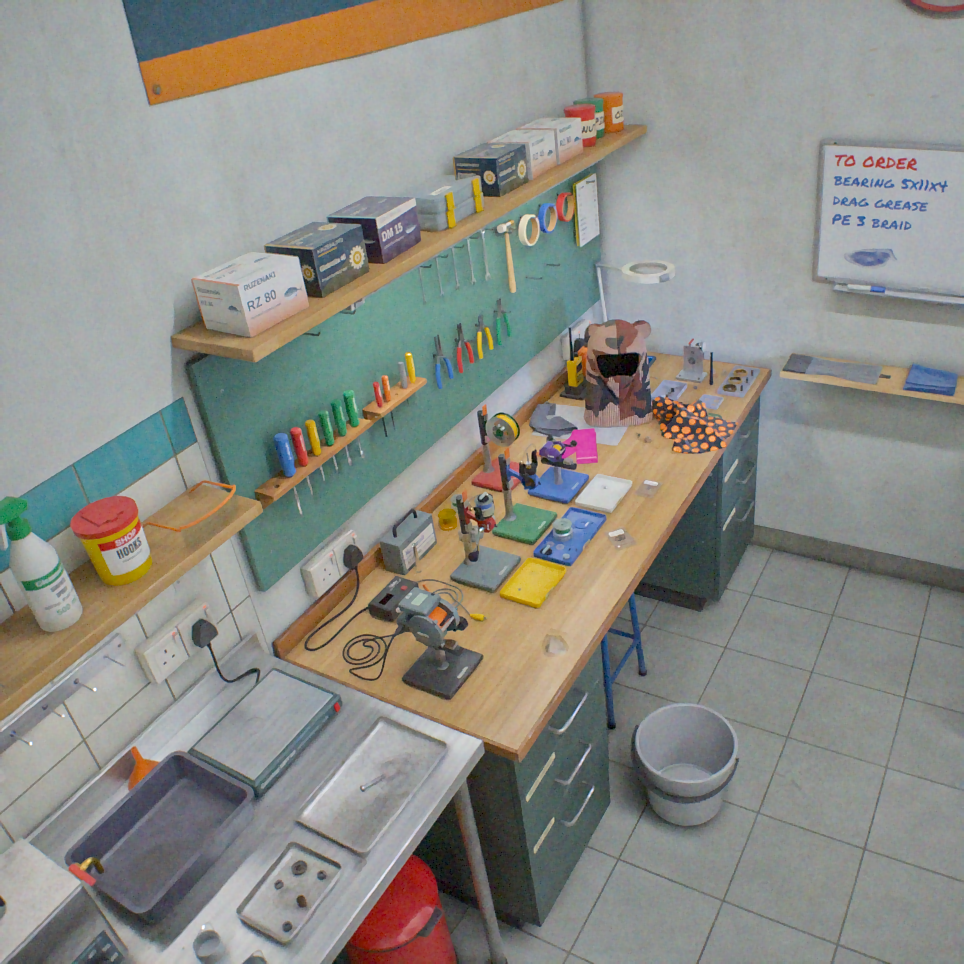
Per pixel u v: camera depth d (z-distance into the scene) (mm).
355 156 1938
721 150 2726
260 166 1703
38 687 1274
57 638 1341
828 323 2836
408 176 2117
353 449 2084
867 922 2088
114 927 1382
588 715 2102
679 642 3024
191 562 1506
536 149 2278
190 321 1627
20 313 1328
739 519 3018
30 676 1270
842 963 2007
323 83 1807
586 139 2557
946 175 2416
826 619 3037
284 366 1831
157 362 1578
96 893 1441
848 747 2559
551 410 2882
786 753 2570
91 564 1508
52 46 1282
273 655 2004
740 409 2774
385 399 2117
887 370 2773
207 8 1511
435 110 2159
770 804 2425
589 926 2173
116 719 1632
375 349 2087
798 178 2649
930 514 2987
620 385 2648
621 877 2284
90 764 1593
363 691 1892
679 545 3023
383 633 2047
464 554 2278
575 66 2742
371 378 2095
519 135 2327
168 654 1679
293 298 1601
